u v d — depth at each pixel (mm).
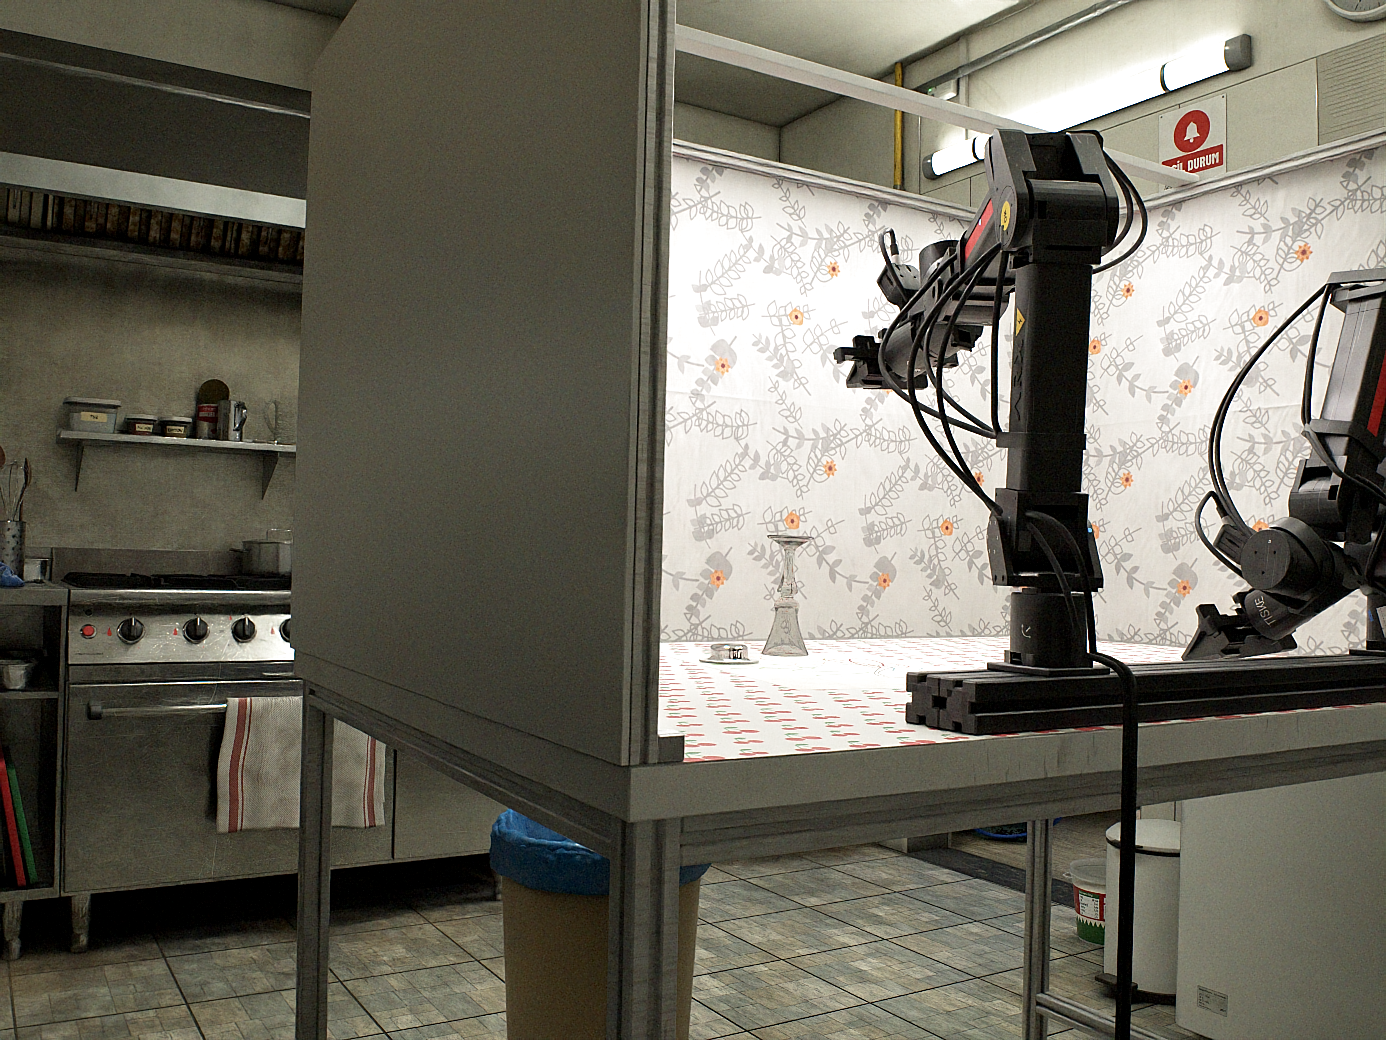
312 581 1423
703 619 1833
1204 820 2391
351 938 3006
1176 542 1955
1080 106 3464
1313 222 1761
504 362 905
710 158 1831
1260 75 3019
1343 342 1236
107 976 2665
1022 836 4233
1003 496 997
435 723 1031
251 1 3758
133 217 3441
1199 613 1258
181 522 3624
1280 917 2239
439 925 3138
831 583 1956
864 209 2006
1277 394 1805
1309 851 2197
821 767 791
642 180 731
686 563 1819
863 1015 2576
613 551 734
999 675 931
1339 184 1726
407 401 1117
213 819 2912
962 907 3417
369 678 1216
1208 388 1912
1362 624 1675
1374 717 1122
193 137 3166
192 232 3537
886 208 2030
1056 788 916
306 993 1481
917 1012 2598
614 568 732
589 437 770
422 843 3194
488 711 907
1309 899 2192
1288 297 1794
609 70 766
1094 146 989
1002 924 3257
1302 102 2917
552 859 1883
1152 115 3302
